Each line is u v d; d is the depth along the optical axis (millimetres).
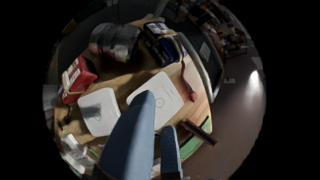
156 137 101
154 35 60
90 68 54
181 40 170
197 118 140
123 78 86
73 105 56
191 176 78
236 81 225
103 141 78
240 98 149
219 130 171
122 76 85
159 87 86
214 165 61
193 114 133
